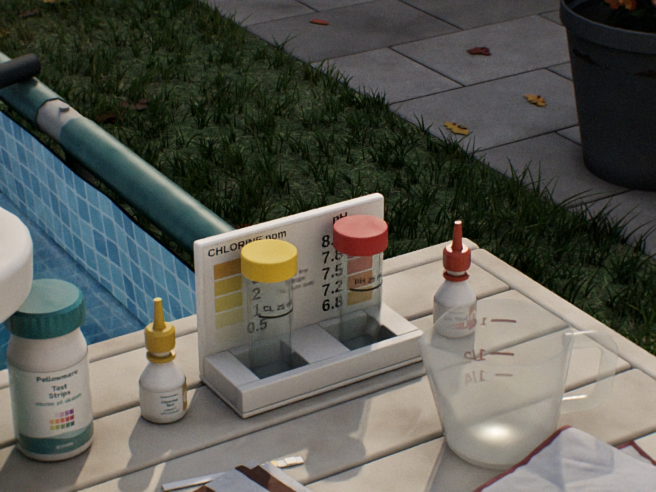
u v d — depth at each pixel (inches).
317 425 39.52
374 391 41.12
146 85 140.26
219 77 143.08
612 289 106.25
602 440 38.89
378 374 41.56
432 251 47.82
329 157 127.93
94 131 71.64
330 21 158.39
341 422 39.64
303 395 40.47
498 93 141.07
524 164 127.40
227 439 39.16
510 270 46.72
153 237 65.62
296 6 162.52
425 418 39.78
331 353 40.99
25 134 75.54
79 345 37.43
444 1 163.79
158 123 131.88
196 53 150.76
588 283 108.15
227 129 134.35
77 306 36.85
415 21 158.28
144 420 39.76
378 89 141.95
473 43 152.48
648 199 121.49
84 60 149.21
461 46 151.77
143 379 39.32
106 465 38.03
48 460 38.04
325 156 129.27
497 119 135.76
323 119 135.14
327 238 41.55
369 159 128.70
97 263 72.14
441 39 153.57
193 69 146.99
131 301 70.27
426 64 147.67
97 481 37.58
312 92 141.77
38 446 37.87
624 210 119.80
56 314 36.48
